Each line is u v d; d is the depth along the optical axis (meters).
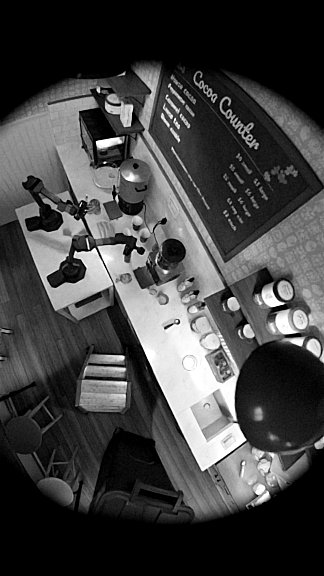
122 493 1.063
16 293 2.297
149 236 1.809
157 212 1.802
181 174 1.265
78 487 1.920
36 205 1.632
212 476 2.090
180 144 1.146
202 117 0.908
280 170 0.701
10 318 2.218
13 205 2.280
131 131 1.405
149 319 1.628
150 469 1.531
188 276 1.745
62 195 1.702
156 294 1.691
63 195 1.703
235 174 0.898
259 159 0.757
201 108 0.885
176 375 1.564
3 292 2.267
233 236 1.081
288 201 0.727
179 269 1.579
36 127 1.582
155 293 1.691
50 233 1.600
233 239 1.090
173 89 0.974
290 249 0.820
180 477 2.158
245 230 0.988
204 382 1.594
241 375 0.490
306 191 0.639
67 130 1.756
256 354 0.503
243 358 1.142
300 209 0.711
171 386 1.536
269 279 0.959
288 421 0.385
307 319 0.771
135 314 1.615
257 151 0.748
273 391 0.416
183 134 1.084
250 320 0.885
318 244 0.700
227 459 1.485
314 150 0.569
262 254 0.970
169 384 1.537
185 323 1.681
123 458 1.543
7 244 2.407
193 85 0.848
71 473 1.950
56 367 2.202
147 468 1.530
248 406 0.442
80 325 2.365
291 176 0.674
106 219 1.765
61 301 1.493
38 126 1.583
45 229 1.590
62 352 2.254
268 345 0.516
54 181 2.273
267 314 0.910
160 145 1.314
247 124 0.727
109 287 1.643
